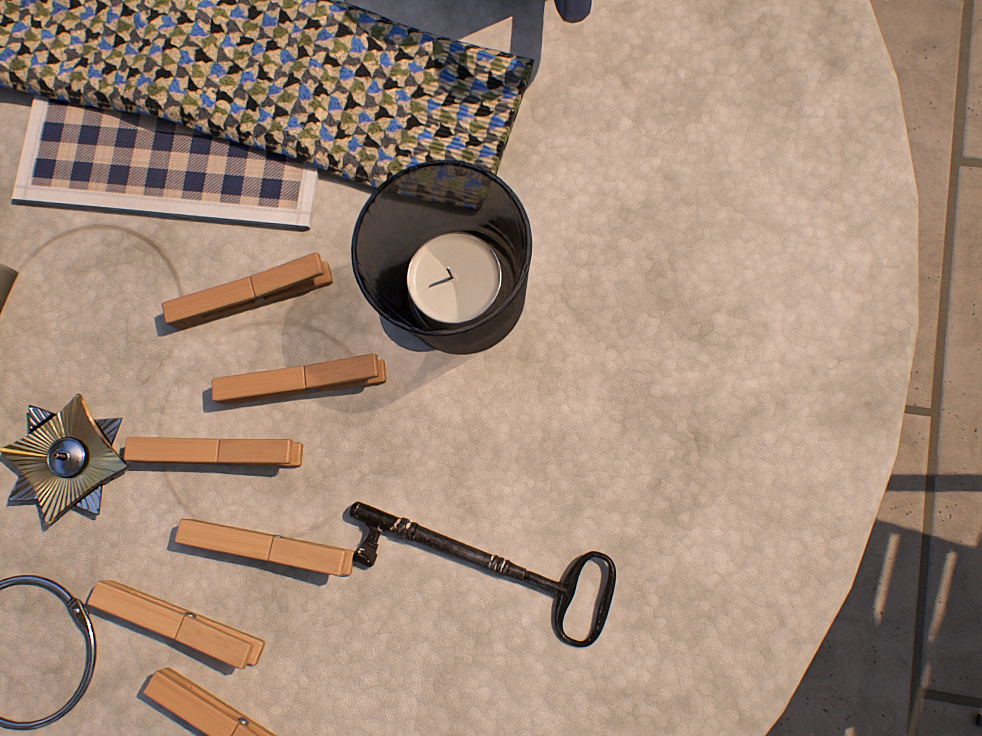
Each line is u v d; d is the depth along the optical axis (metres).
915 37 1.161
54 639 0.396
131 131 0.432
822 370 0.385
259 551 0.382
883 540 1.053
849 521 0.373
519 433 0.392
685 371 0.390
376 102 0.419
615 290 0.400
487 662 0.377
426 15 0.433
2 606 0.401
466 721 0.373
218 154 0.426
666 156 0.409
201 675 0.387
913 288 0.389
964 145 1.129
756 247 0.397
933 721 1.015
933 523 1.052
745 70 0.412
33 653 0.396
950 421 1.070
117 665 0.392
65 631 0.397
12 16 0.439
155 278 0.423
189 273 0.421
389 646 0.382
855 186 0.398
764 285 0.394
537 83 0.421
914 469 1.064
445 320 0.381
